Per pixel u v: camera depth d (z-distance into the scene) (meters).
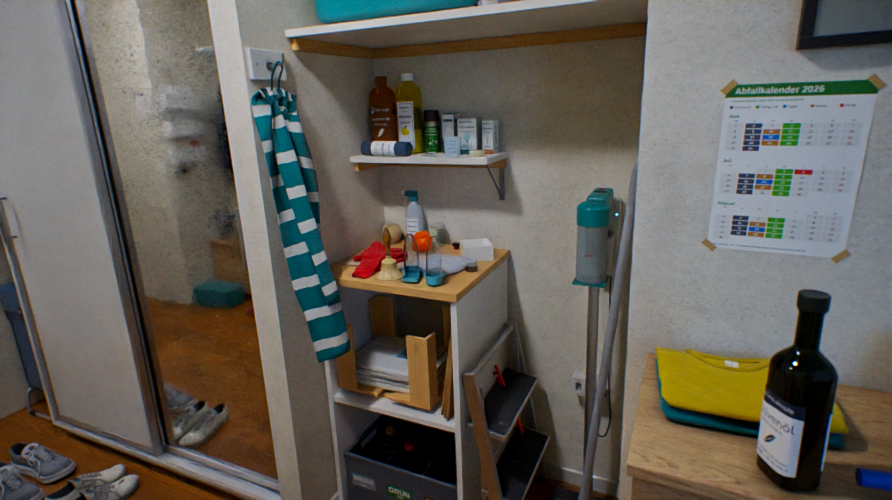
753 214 0.938
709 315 1.016
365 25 1.364
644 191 1.009
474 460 1.706
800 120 0.873
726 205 0.953
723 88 0.908
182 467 2.022
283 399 1.638
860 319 0.911
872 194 0.859
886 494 0.684
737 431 0.801
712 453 0.768
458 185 1.875
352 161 1.807
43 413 2.608
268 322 1.576
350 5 1.441
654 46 0.939
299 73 1.549
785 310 0.957
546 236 1.779
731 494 0.698
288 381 1.615
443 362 1.753
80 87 1.719
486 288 1.678
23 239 2.113
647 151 0.988
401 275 1.592
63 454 2.286
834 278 0.911
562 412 1.929
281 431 1.682
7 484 2.001
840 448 0.771
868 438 0.791
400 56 1.822
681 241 1.003
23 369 2.649
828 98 0.851
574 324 1.818
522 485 1.673
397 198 2.003
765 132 0.898
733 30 0.882
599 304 1.759
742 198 0.939
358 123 1.840
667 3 0.913
